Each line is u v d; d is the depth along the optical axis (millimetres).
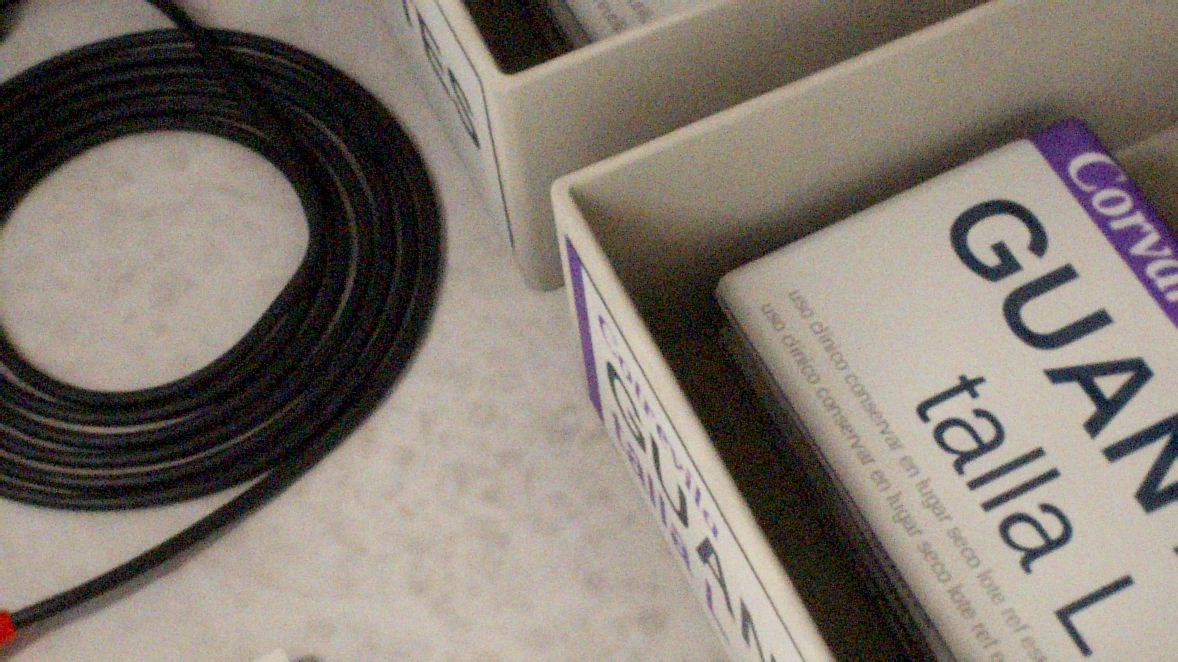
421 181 439
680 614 390
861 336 375
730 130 367
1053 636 345
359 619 394
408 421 415
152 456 411
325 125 450
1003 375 369
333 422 413
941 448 363
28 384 423
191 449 412
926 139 396
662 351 414
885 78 375
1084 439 362
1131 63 405
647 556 397
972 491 359
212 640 394
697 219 384
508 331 423
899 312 377
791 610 319
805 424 369
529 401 415
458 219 438
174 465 410
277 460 410
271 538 404
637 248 384
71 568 404
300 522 405
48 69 462
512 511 403
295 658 391
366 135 447
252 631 395
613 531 400
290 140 444
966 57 380
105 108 459
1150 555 351
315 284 429
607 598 393
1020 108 401
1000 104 397
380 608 395
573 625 391
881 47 371
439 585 397
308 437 412
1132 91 413
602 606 392
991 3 374
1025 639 345
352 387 416
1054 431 363
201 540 401
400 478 409
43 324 432
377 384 415
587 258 354
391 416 416
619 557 397
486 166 411
